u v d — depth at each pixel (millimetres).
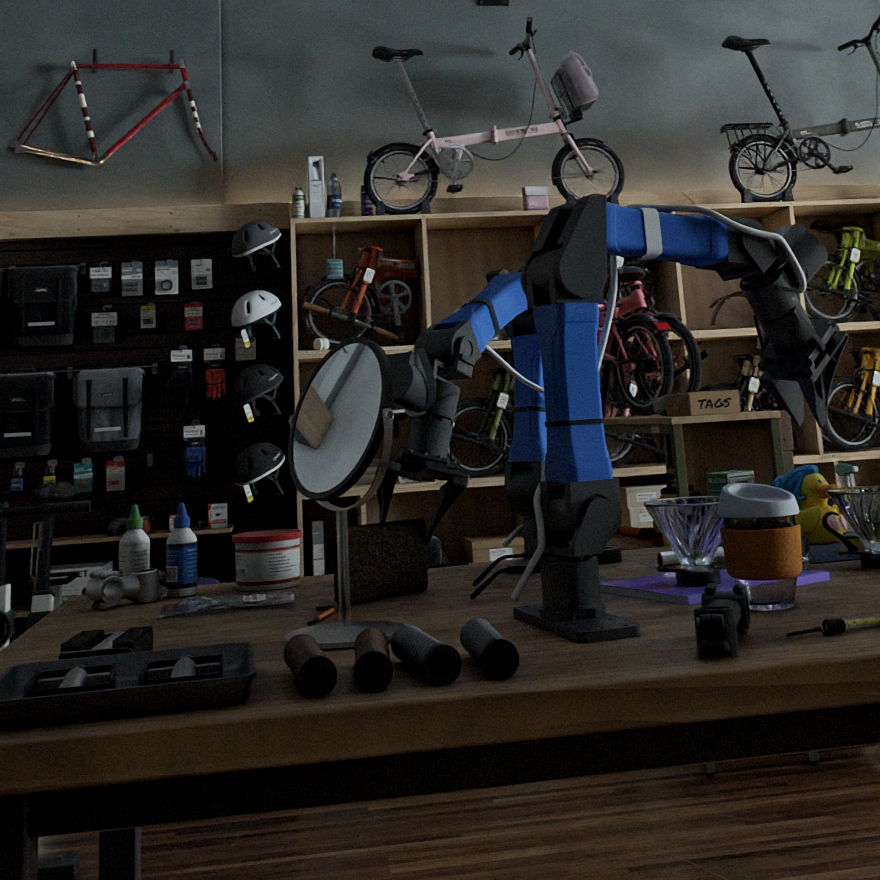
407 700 984
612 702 1004
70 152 6240
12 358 5935
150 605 1622
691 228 1437
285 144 6501
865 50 7165
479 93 6737
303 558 5999
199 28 6502
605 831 3113
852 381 6340
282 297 6216
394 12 6776
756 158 6581
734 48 6737
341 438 1306
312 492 1305
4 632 3252
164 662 1087
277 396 5827
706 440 4423
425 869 2928
